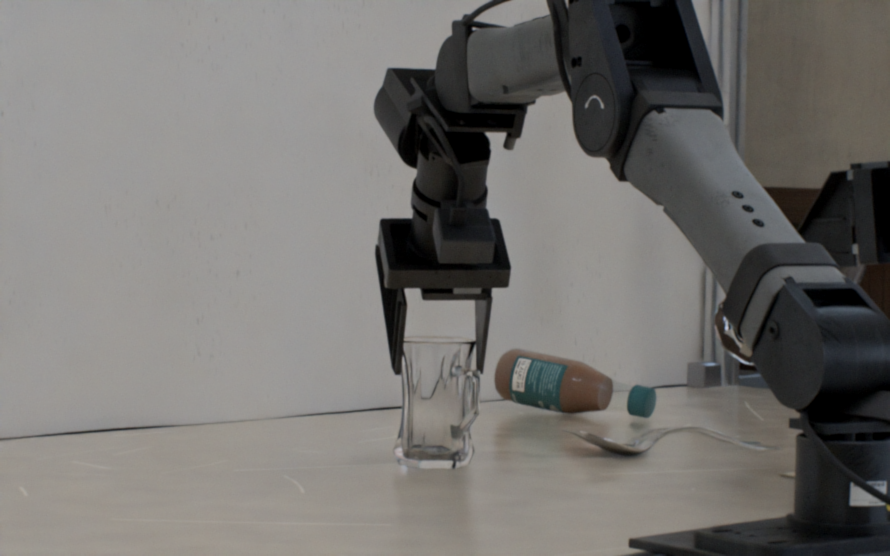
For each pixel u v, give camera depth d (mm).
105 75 2255
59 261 2234
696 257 2817
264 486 1913
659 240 2783
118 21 2258
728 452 2185
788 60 3408
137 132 2277
